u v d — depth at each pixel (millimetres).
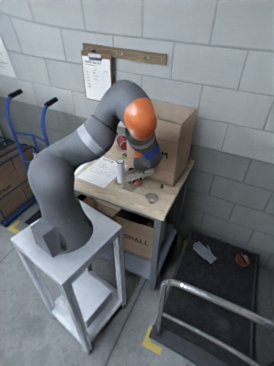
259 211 1743
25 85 2001
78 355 1528
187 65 1374
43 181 835
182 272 1776
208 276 1759
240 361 1380
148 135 883
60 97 1915
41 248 1080
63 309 1590
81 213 1069
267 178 1568
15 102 2174
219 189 1779
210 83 1378
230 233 1989
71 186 905
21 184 2314
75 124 2017
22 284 1864
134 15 1342
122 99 812
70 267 1018
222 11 1172
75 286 1611
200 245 1962
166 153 1342
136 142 988
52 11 1538
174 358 1530
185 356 1382
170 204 1340
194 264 1832
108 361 1508
